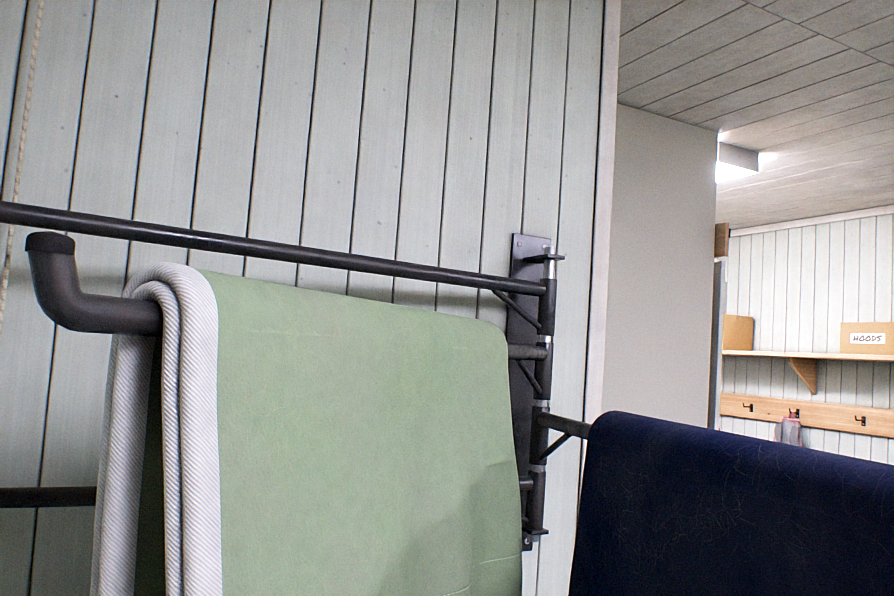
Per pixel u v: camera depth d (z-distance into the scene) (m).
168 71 1.072
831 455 0.596
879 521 0.502
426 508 0.767
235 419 0.520
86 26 1.022
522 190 1.360
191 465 0.482
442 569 0.777
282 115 1.151
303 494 0.578
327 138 1.185
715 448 0.717
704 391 2.542
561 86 1.412
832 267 3.761
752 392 4.161
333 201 1.186
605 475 0.913
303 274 1.157
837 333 3.698
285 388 0.571
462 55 1.311
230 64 1.116
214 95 1.103
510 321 1.326
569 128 1.417
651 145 2.471
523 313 1.247
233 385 0.520
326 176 1.182
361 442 0.657
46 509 0.975
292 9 1.165
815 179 3.148
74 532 0.990
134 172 1.045
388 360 0.715
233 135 1.114
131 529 0.530
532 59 1.384
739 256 4.353
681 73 2.123
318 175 1.175
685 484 0.742
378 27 1.235
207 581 0.485
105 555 0.517
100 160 1.024
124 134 1.040
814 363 3.774
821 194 3.396
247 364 0.534
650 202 2.458
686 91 2.257
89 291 1.011
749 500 0.640
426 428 0.780
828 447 3.679
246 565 0.519
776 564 0.596
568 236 1.405
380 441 0.688
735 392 4.276
